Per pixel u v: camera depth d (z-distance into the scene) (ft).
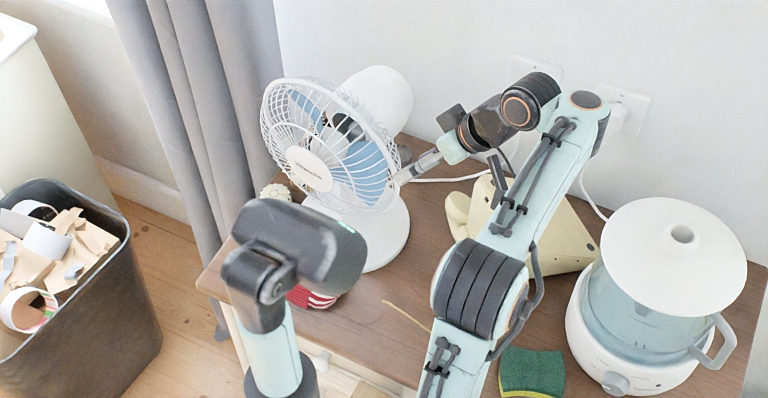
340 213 3.695
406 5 3.989
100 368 5.998
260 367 1.713
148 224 7.534
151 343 6.514
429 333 3.862
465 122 2.756
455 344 2.088
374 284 4.019
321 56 4.583
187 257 7.323
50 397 5.621
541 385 3.621
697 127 3.747
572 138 2.353
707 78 3.523
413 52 4.215
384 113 3.537
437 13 3.934
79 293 5.280
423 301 3.965
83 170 6.554
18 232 5.669
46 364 5.371
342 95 3.462
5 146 5.708
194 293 7.104
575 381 3.730
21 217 5.606
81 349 5.649
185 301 7.056
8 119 5.641
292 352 1.723
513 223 2.117
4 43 5.367
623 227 3.267
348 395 4.423
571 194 4.498
